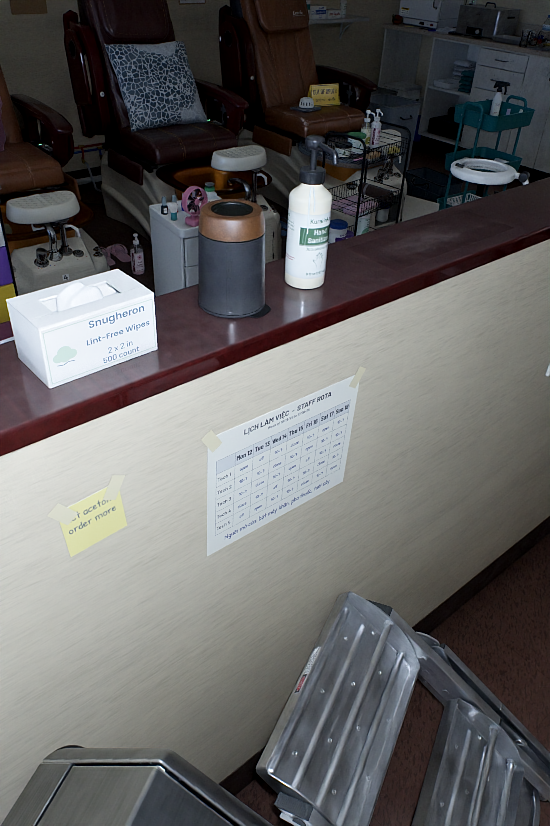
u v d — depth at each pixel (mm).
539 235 1108
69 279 2937
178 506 866
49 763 897
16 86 4160
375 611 1322
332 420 1004
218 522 940
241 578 1058
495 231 1087
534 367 1424
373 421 1088
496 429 1454
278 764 1082
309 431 978
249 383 839
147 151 3594
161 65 3716
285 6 4253
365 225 3788
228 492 921
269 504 1004
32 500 702
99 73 3658
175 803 766
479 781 1265
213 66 4968
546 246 1186
